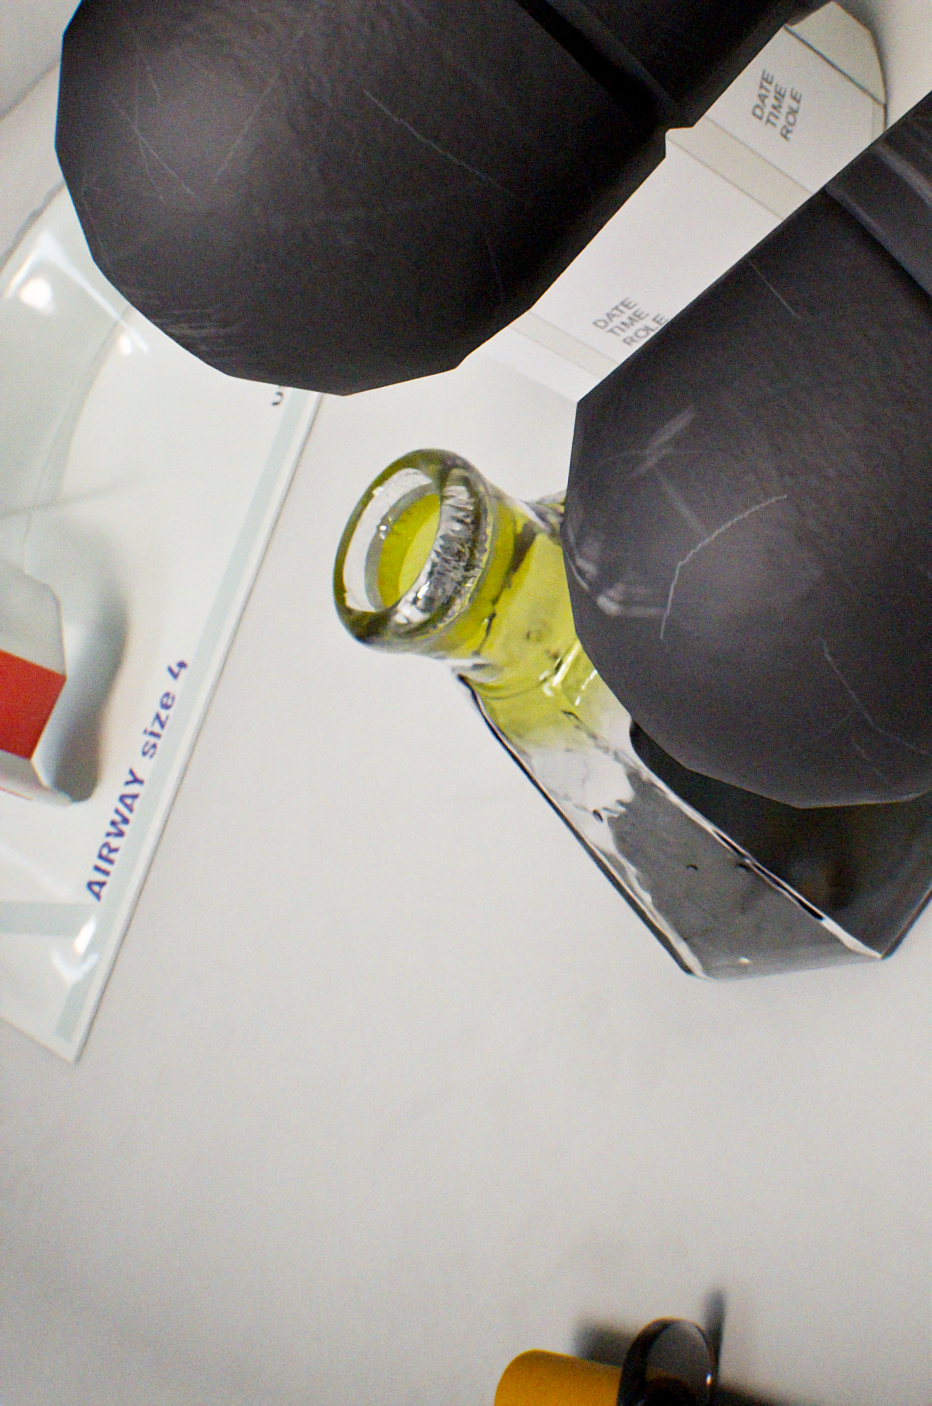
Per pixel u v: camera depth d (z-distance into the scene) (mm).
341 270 80
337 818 272
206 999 277
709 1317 198
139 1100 279
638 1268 206
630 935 225
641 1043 217
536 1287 215
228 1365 245
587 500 82
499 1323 217
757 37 86
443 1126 234
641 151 85
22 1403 272
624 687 82
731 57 85
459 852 251
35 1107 297
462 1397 216
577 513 83
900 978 197
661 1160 209
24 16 440
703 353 79
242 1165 258
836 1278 189
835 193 82
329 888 267
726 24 83
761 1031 206
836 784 80
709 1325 197
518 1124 226
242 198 78
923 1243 184
